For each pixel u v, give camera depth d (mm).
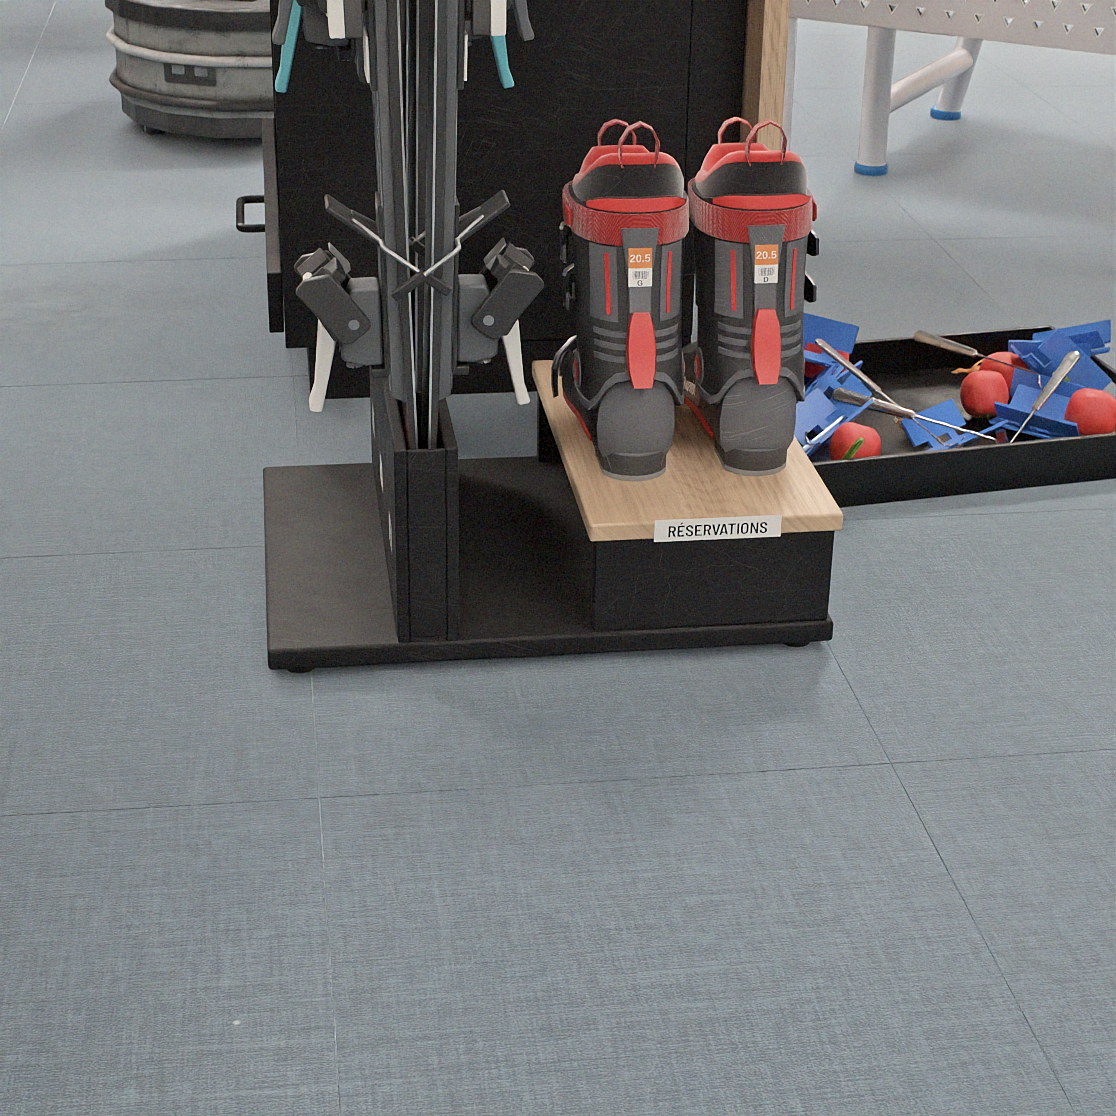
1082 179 3547
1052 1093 1430
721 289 1963
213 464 2389
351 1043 1469
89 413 2523
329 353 1862
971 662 1989
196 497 2306
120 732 1849
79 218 3251
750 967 1556
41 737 1838
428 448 1888
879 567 2172
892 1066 1455
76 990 1517
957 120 3902
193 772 1791
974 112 3962
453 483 1870
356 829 1715
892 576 2154
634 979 1541
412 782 1782
